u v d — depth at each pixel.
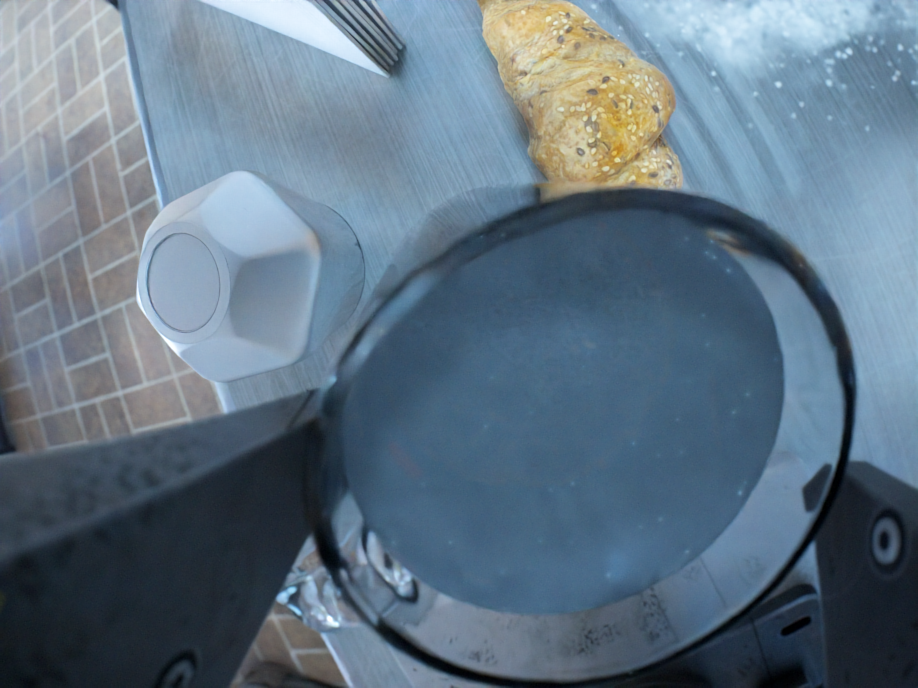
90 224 1.535
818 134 0.173
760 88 0.186
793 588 0.124
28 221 1.667
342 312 0.205
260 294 0.161
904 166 0.154
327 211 0.228
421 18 0.249
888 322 0.145
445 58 0.241
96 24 1.721
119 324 1.416
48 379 1.496
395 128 0.243
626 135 0.164
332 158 0.251
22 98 1.823
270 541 0.057
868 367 0.145
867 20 0.170
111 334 1.421
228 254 0.159
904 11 0.163
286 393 0.235
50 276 1.570
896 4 0.165
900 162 0.155
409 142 0.239
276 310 0.164
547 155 0.182
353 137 0.249
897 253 0.150
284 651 1.022
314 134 0.257
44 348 1.527
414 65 0.246
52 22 1.842
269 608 0.056
